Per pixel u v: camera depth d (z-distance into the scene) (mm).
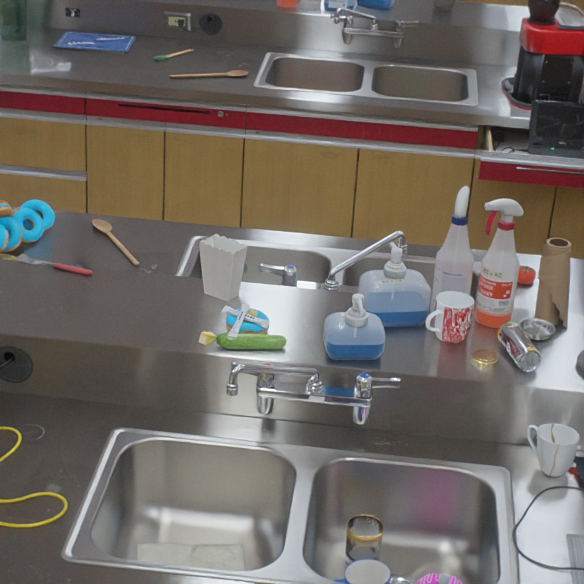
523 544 2526
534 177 4583
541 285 2992
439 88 5292
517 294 3489
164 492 2832
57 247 3593
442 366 2826
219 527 2822
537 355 2813
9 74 4912
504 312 2976
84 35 5378
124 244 3634
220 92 4858
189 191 5070
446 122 4858
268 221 5091
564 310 2980
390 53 5379
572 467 2771
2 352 2868
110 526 2657
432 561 2765
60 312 2950
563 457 2690
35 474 2644
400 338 2928
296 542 2491
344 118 4874
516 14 5512
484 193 4948
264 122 4914
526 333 2938
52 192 5132
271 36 5400
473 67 5306
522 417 2808
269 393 2751
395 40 5274
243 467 2789
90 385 2886
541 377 2807
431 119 4818
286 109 4899
